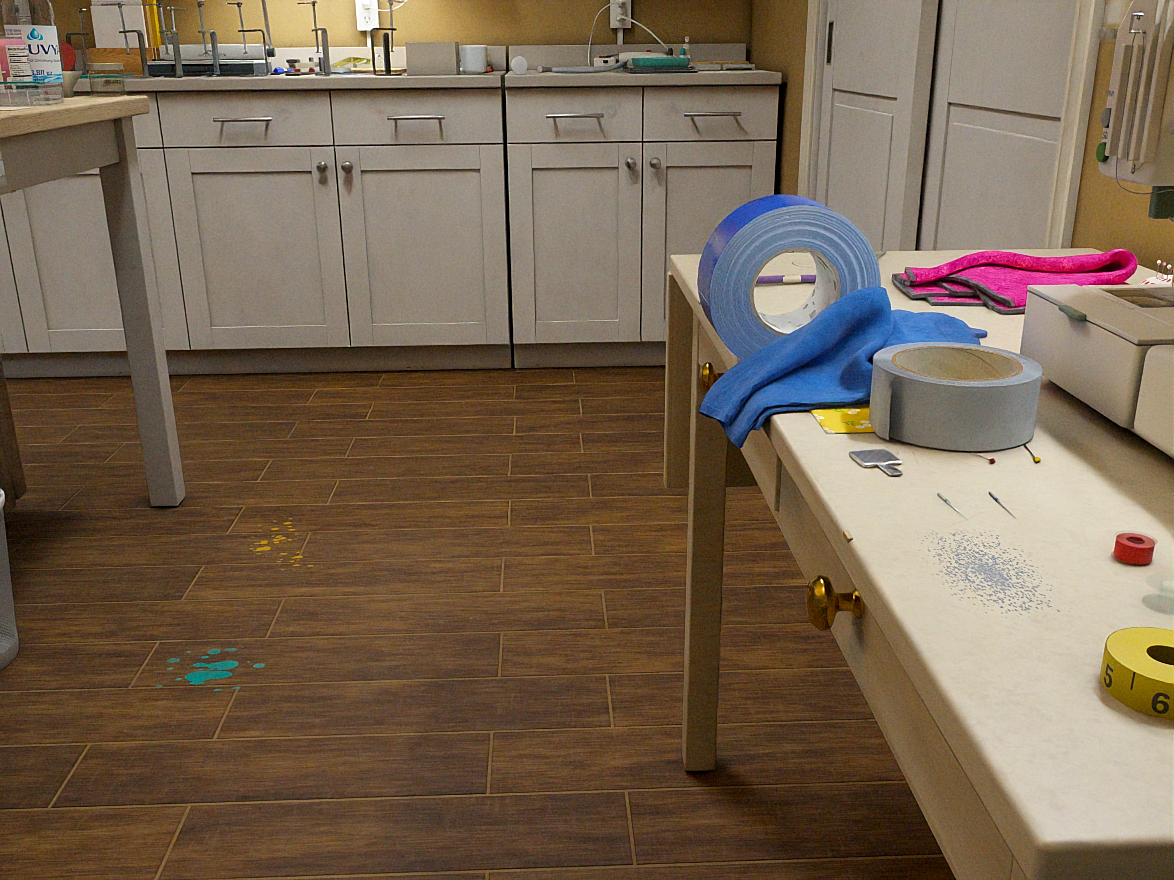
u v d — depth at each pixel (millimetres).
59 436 2993
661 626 1989
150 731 1698
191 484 2655
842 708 1739
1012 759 412
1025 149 1803
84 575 2202
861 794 1540
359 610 2055
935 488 661
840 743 1653
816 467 696
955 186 2111
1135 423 699
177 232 3319
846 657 735
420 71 3241
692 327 1440
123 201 2286
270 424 3072
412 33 3728
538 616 2028
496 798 1539
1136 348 698
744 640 1940
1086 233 1477
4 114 1688
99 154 2153
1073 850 370
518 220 3346
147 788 1567
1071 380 783
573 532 2375
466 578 2175
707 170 3325
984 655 481
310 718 1727
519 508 2500
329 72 3202
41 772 1604
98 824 1495
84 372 3531
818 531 783
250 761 1624
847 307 845
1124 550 563
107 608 2072
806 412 799
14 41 1961
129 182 2273
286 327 3431
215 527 2416
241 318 3423
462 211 3338
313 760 1625
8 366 3515
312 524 2427
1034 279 1120
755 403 812
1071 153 1482
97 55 3517
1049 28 1706
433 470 2728
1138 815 381
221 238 3338
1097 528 605
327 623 2010
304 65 3431
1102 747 418
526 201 3328
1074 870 372
